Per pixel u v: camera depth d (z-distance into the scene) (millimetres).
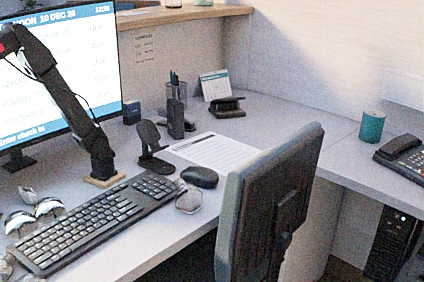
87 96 1016
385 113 1345
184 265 1203
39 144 1285
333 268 1878
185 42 1510
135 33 1327
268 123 1387
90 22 906
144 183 1016
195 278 1160
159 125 1378
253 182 767
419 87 1160
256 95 1640
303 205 1068
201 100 1584
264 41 1535
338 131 1344
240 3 1507
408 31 1127
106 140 995
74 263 827
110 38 965
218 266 919
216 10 1342
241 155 1183
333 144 1257
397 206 1012
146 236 889
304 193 1040
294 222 1070
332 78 1421
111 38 967
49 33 858
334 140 1281
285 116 1445
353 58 1319
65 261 813
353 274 1809
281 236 986
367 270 1258
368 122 1233
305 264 1631
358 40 1268
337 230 1764
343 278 1862
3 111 890
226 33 1610
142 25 1164
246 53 1600
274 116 1443
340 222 1732
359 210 1608
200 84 1573
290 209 960
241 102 1565
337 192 1540
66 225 888
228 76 1728
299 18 1376
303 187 1014
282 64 1538
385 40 1200
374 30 1207
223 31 1615
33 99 924
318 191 1386
